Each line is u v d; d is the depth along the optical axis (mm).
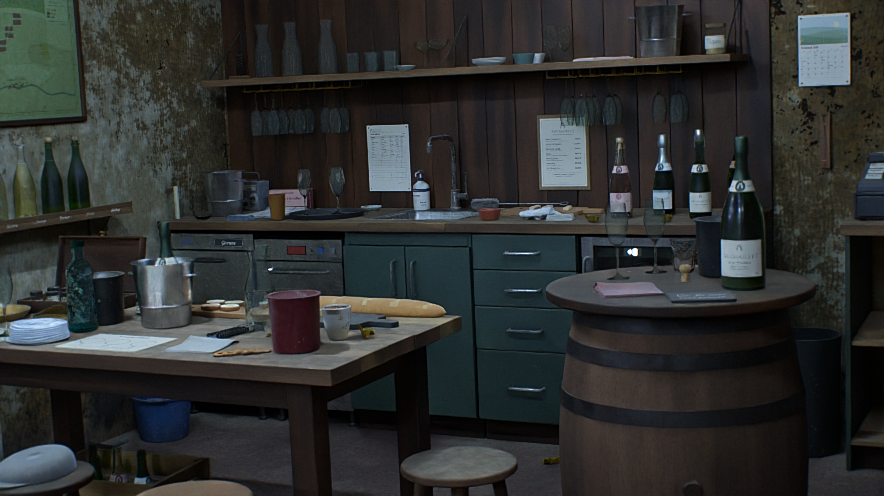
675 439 3275
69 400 4692
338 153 6217
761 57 5279
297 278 5728
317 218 5679
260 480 5035
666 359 3282
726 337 3286
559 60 5664
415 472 3477
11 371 3997
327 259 5647
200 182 6327
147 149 5967
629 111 5554
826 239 5274
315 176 6291
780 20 5243
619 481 3348
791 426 3373
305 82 6038
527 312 5245
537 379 5263
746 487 3291
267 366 3463
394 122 6062
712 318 3284
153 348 3770
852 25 5124
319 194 6294
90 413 5645
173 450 5520
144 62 5937
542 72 5707
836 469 4844
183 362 3587
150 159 5987
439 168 5989
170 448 5554
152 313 4071
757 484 3302
